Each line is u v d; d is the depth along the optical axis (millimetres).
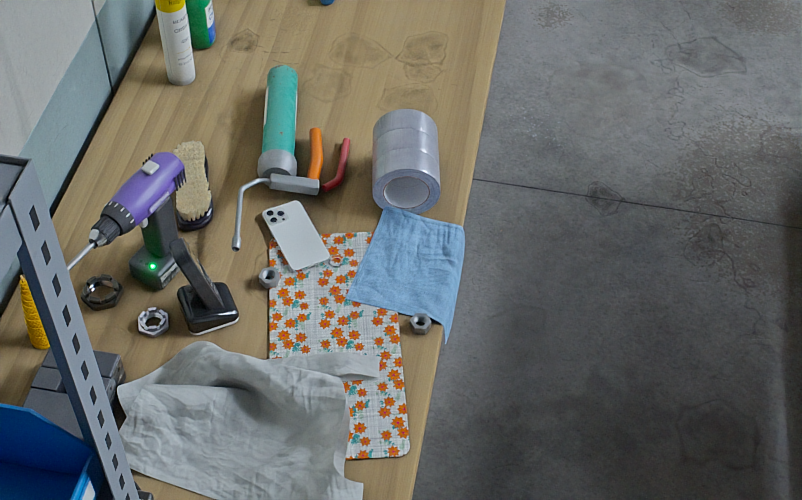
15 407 1011
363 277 1857
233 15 2292
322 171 2017
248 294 1833
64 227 1913
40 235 805
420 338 1787
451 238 1921
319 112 2115
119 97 2125
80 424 1045
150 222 1755
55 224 1917
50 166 1939
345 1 2333
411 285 1854
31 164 772
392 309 1816
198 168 1942
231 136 2067
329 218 1945
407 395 1718
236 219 1866
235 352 1759
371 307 1820
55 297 849
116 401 1695
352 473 1629
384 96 2150
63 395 1627
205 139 2060
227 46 2230
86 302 1802
